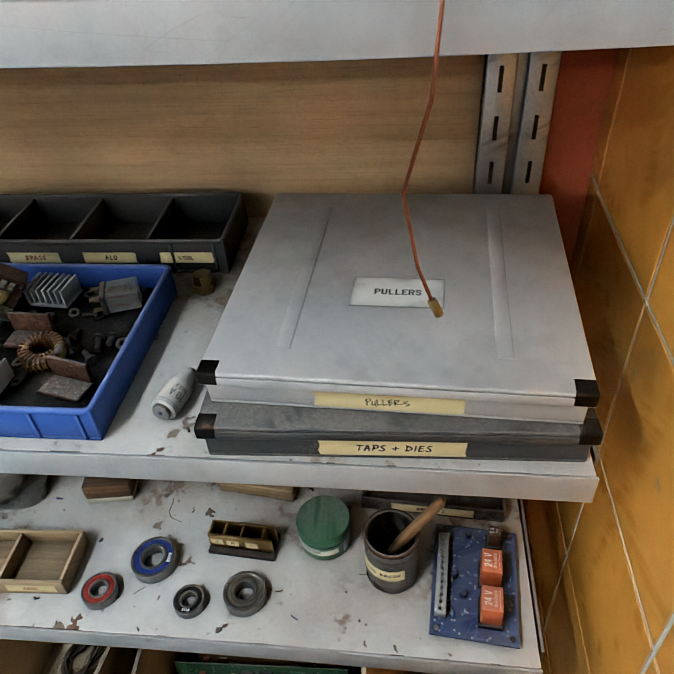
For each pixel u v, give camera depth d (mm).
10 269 595
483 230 577
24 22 286
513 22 263
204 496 809
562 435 434
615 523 620
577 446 446
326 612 683
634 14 257
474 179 733
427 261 544
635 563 563
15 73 705
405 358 451
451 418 450
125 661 914
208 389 470
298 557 734
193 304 637
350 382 438
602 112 690
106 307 595
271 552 732
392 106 681
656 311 523
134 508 802
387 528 707
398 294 510
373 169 730
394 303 501
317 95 682
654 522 521
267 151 730
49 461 503
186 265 676
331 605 688
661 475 507
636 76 590
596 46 266
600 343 677
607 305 656
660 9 255
